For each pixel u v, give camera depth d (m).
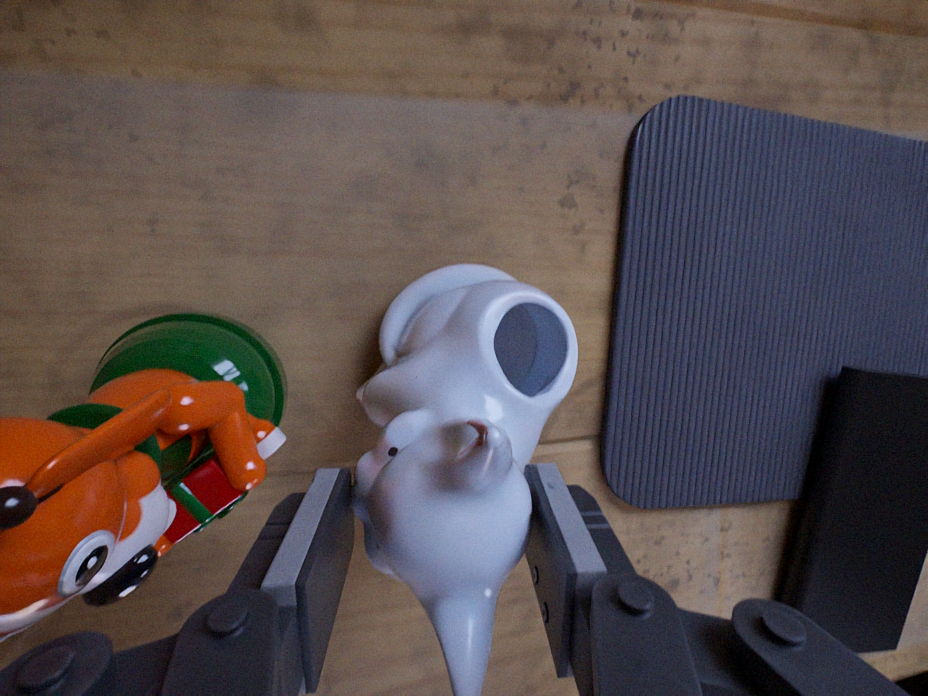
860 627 0.221
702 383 0.191
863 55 0.197
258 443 0.116
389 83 0.152
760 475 0.205
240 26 0.140
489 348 0.115
